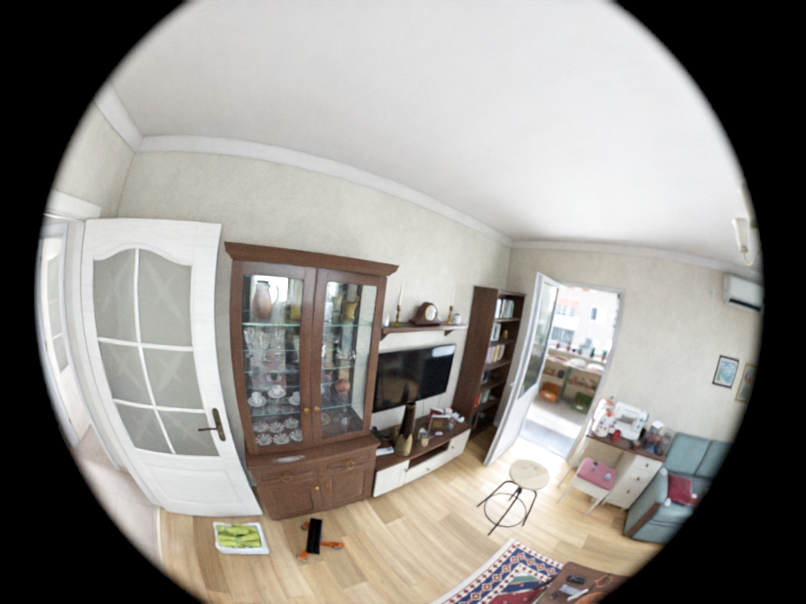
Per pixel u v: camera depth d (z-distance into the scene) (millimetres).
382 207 1537
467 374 2270
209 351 751
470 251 2185
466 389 2256
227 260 1005
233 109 570
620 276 1523
